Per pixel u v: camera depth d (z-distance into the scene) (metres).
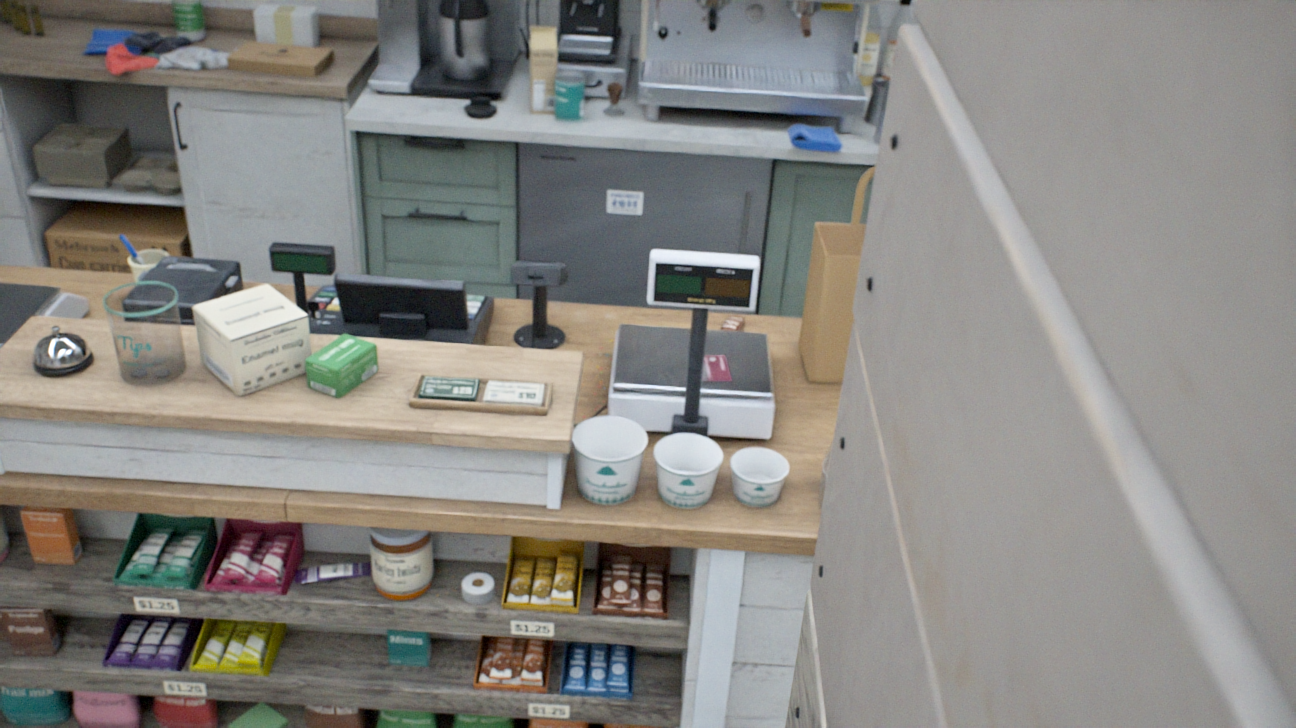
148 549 2.051
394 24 3.512
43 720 2.258
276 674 2.148
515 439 1.803
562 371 1.959
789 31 3.455
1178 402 0.187
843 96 3.331
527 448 1.811
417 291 2.097
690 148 3.313
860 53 3.486
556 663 2.205
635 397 2.040
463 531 1.893
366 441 1.847
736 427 2.062
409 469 1.873
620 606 2.063
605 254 3.537
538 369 1.961
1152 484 0.194
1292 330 0.156
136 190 3.781
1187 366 0.185
